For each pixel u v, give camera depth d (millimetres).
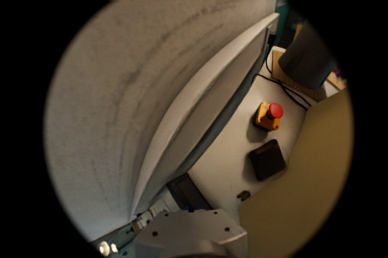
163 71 58
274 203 63
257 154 142
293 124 113
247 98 200
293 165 79
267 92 165
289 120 122
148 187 122
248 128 188
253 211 90
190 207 133
